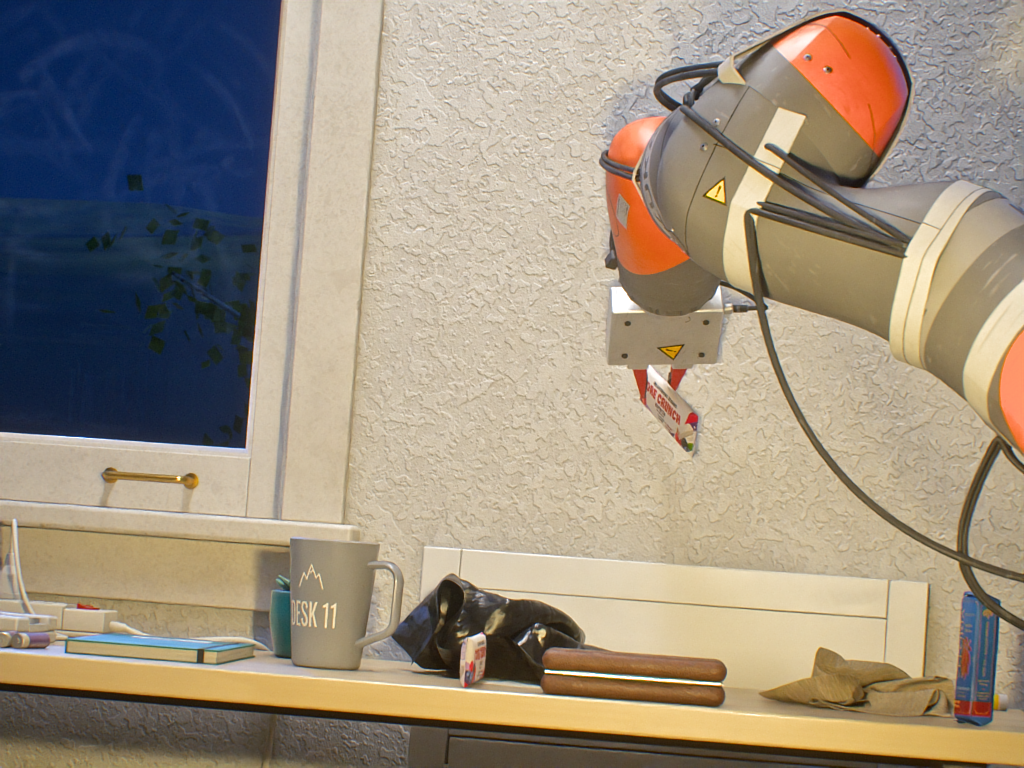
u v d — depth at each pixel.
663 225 2.222
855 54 1.985
